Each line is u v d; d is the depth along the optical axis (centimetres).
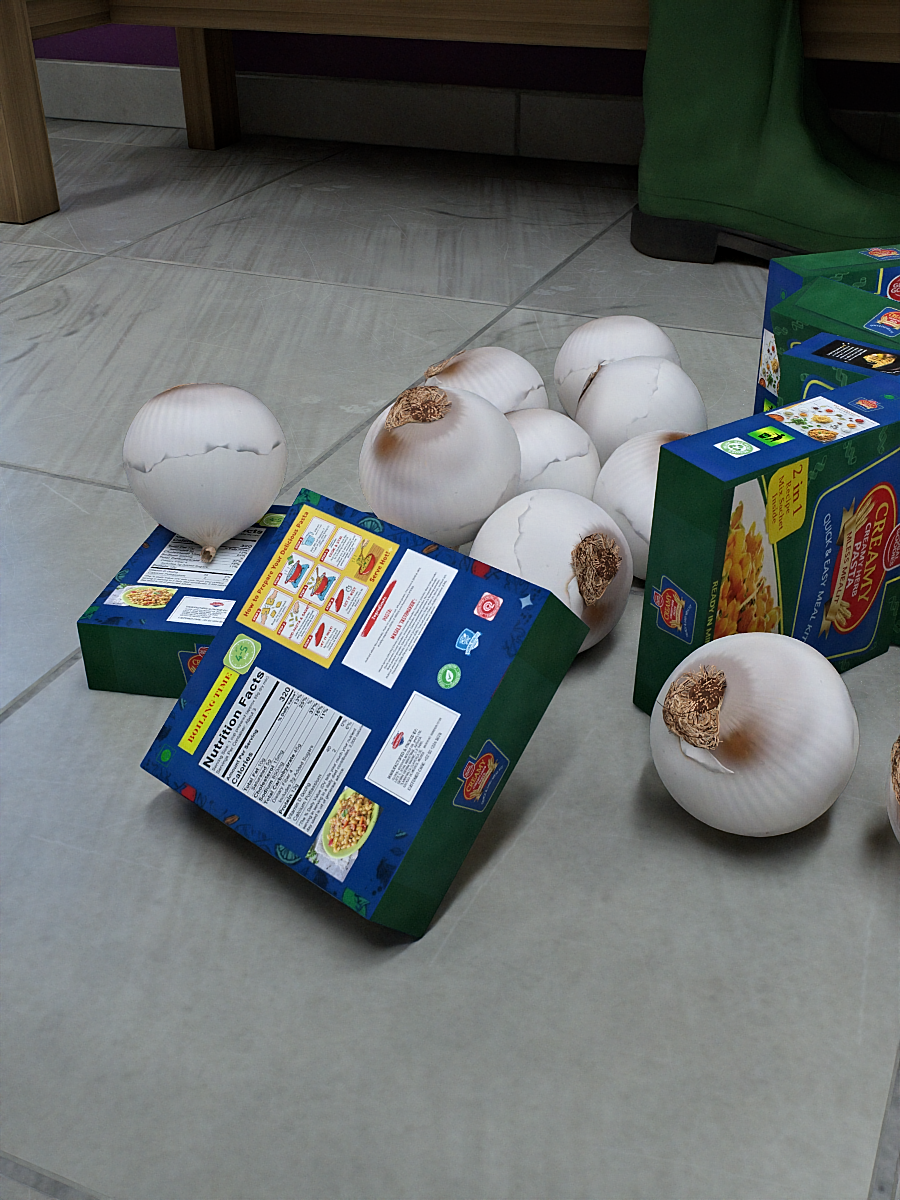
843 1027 44.4
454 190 141.7
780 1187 39.4
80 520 77.1
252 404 64.2
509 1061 43.5
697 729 49.1
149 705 61.1
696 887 50.3
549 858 51.8
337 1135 41.1
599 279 114.4
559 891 50.2
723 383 93.6
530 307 108.5
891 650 64.0
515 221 130.8
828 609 59.0
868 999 45.4
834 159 123.4
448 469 61.6
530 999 45.7
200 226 131.0
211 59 155.2
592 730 58.9
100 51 171.0
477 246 123.6
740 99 110.3
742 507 52.0
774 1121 41.3
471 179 145.7
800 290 70.2
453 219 131.8
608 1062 43.4
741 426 54.7
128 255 122.8
